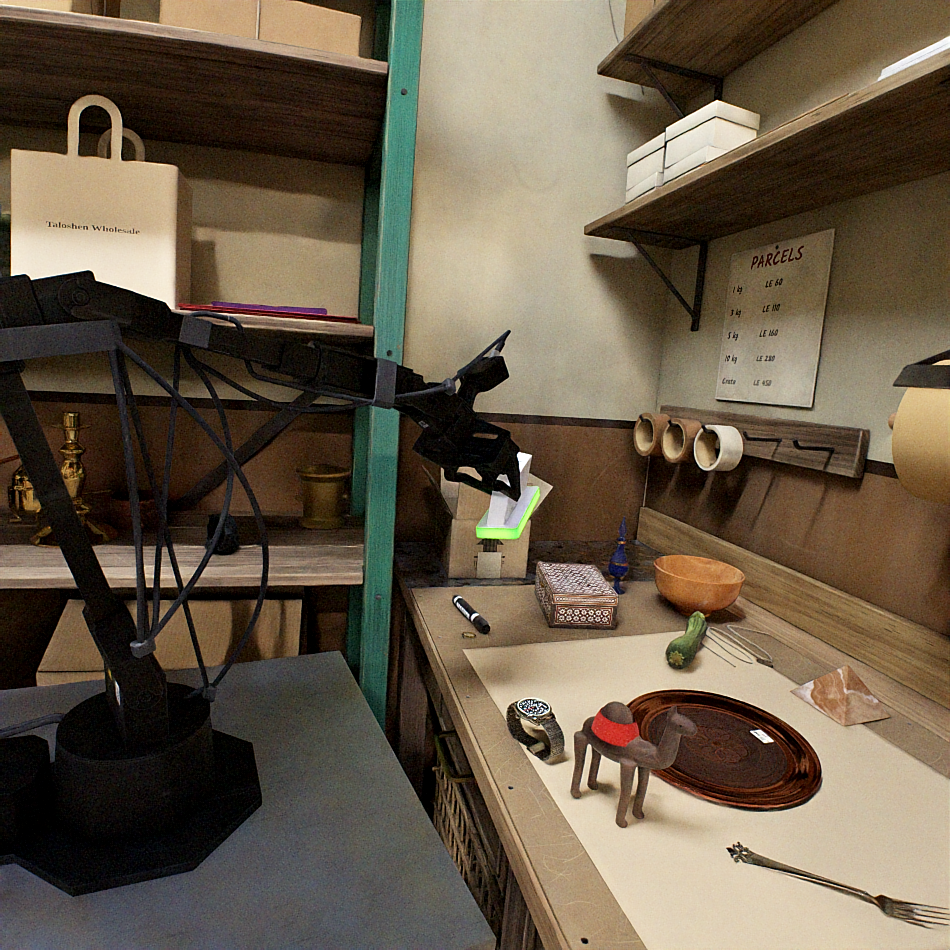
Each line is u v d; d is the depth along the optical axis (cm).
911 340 84.0
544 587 100.8
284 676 74.1
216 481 124.5
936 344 80.3
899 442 63.9
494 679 77.2
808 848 49.8
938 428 59.4
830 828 52.3
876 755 64.0
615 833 50.8
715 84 126.9
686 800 55.7
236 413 124.9
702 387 132.6
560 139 133.0
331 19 88.2
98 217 87.5
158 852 43.9
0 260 91.3
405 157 84.6
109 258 88.9
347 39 89.5
